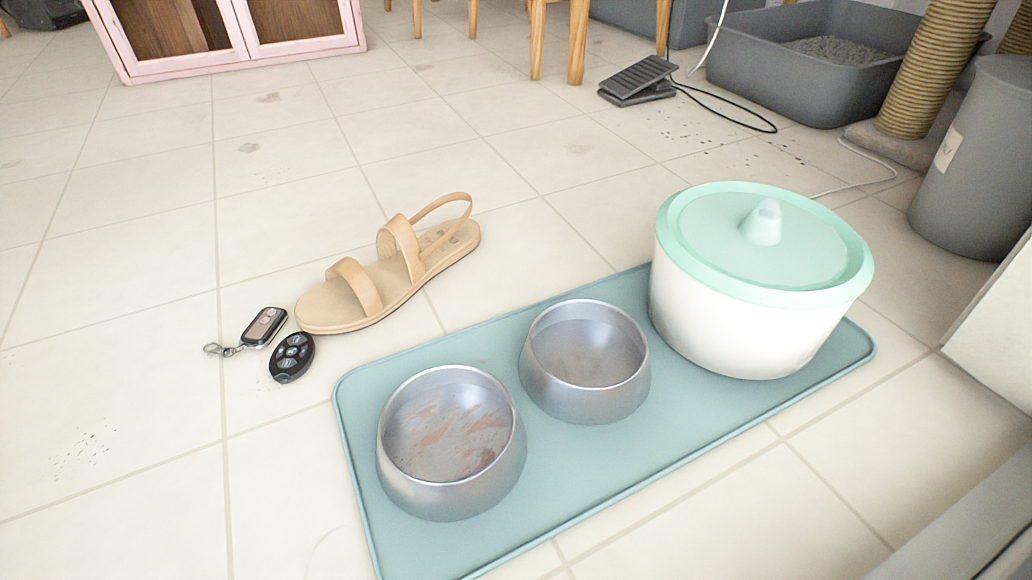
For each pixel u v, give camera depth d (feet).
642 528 1.272
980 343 1.476
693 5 4.111
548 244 2.199
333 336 1.801
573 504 1.312
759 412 1.515
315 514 1.313
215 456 1.445
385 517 1.294
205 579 1.196
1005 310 1.394
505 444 1.305
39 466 1.426
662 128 3.095
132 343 1.790
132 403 1.591
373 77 3.891
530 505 1.312
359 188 2.594
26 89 3.880
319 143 3.011
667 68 3.355
